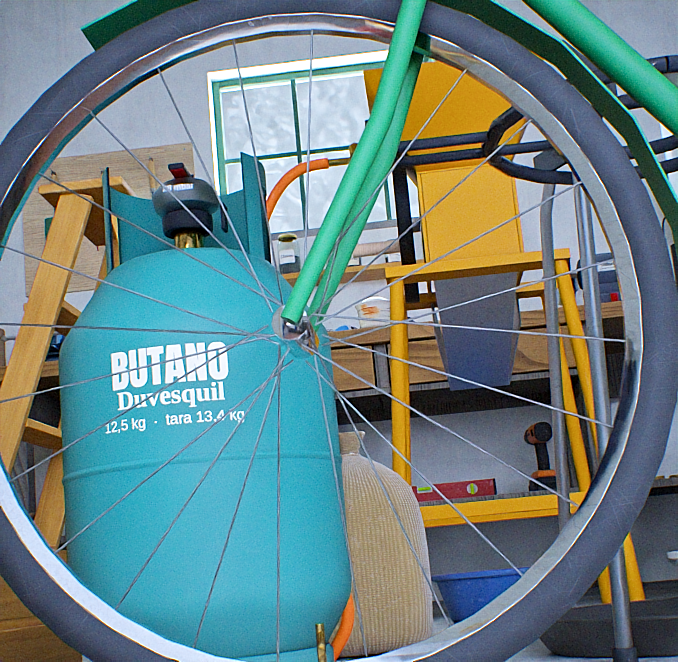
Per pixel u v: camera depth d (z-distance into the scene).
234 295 1.182
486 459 4.299
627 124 1.024
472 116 2.238
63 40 4.769
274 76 4.753
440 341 2.428
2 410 2.409
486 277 2.253
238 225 1.398
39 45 4.775
